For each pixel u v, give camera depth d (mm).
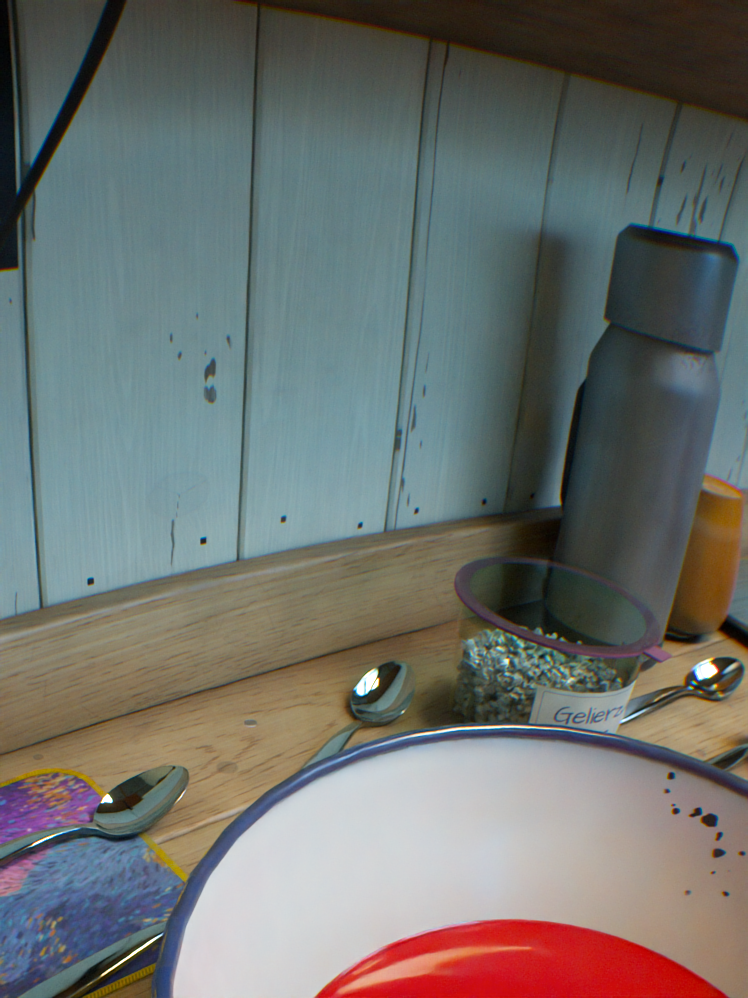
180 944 255
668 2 277
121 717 529
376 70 356
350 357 475
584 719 468
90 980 378
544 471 613
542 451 599
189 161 353
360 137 379
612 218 485
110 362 411
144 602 487
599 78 402
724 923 335
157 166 348
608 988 338
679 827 338
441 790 344
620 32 314
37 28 283
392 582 573
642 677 588
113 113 320
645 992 337
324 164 382
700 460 483
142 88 318
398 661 545
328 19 330
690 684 579
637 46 333
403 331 479
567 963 347
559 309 519
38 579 478
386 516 571
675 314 420
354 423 508
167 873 435
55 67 296
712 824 331
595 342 554
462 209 436
